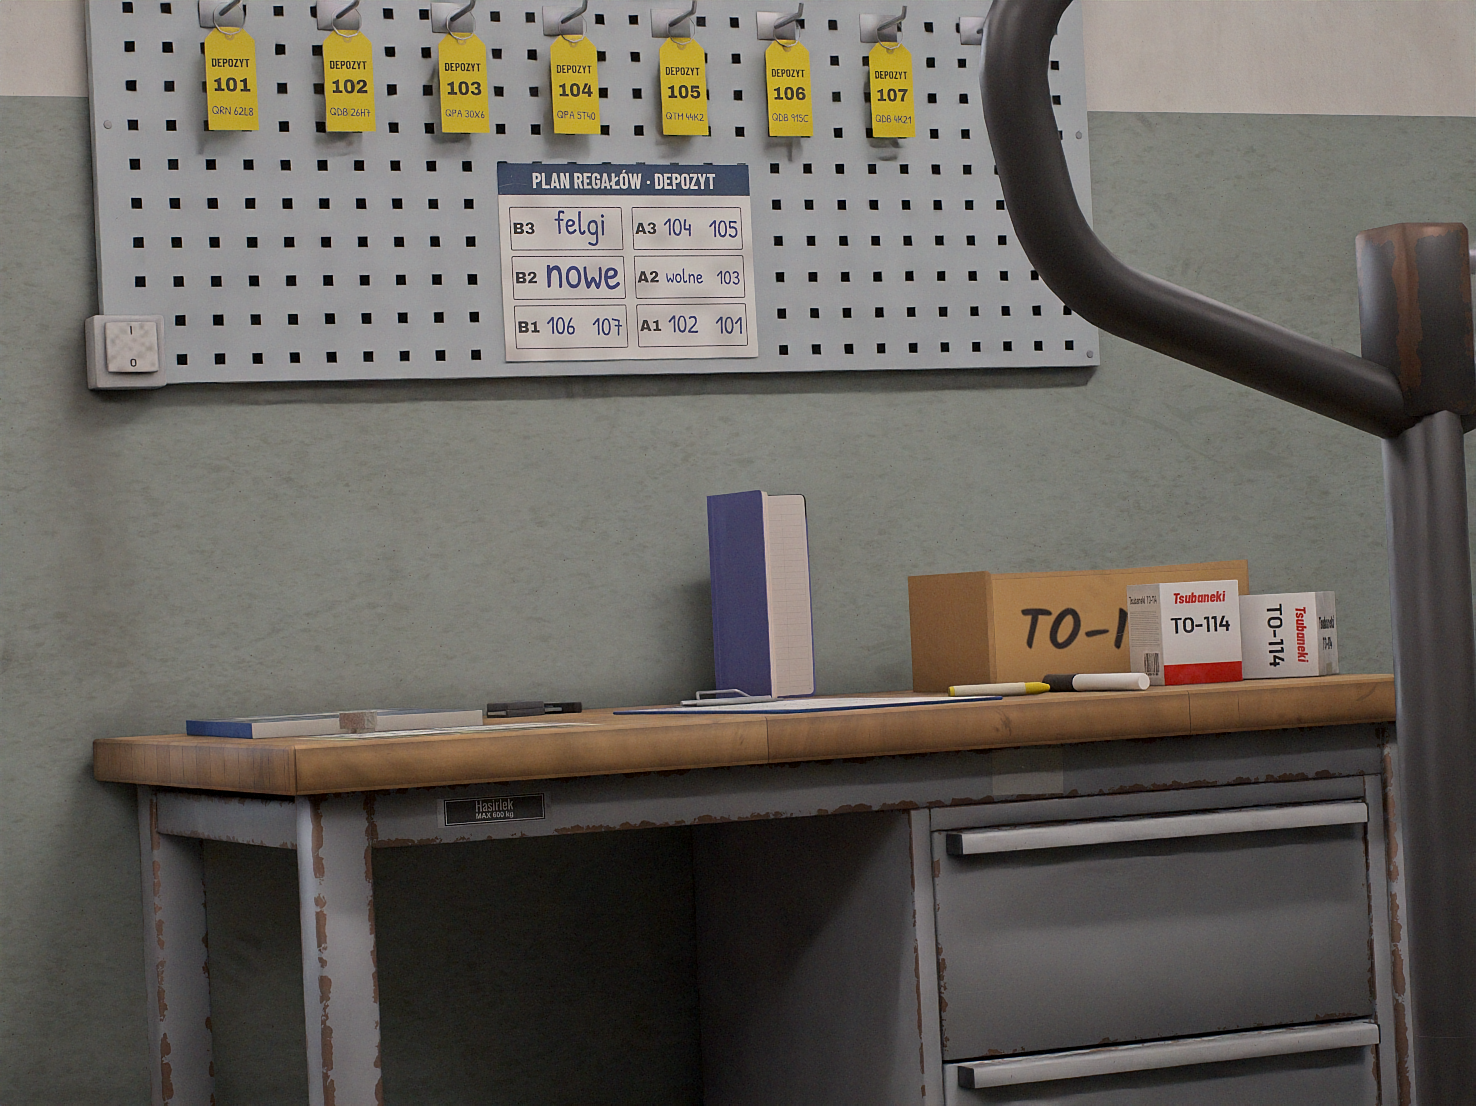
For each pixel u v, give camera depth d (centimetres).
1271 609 360.4
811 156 387.3
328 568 365.8
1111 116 405.2
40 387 354.4
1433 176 422.7
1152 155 407.2
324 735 316.6
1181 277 408.1
